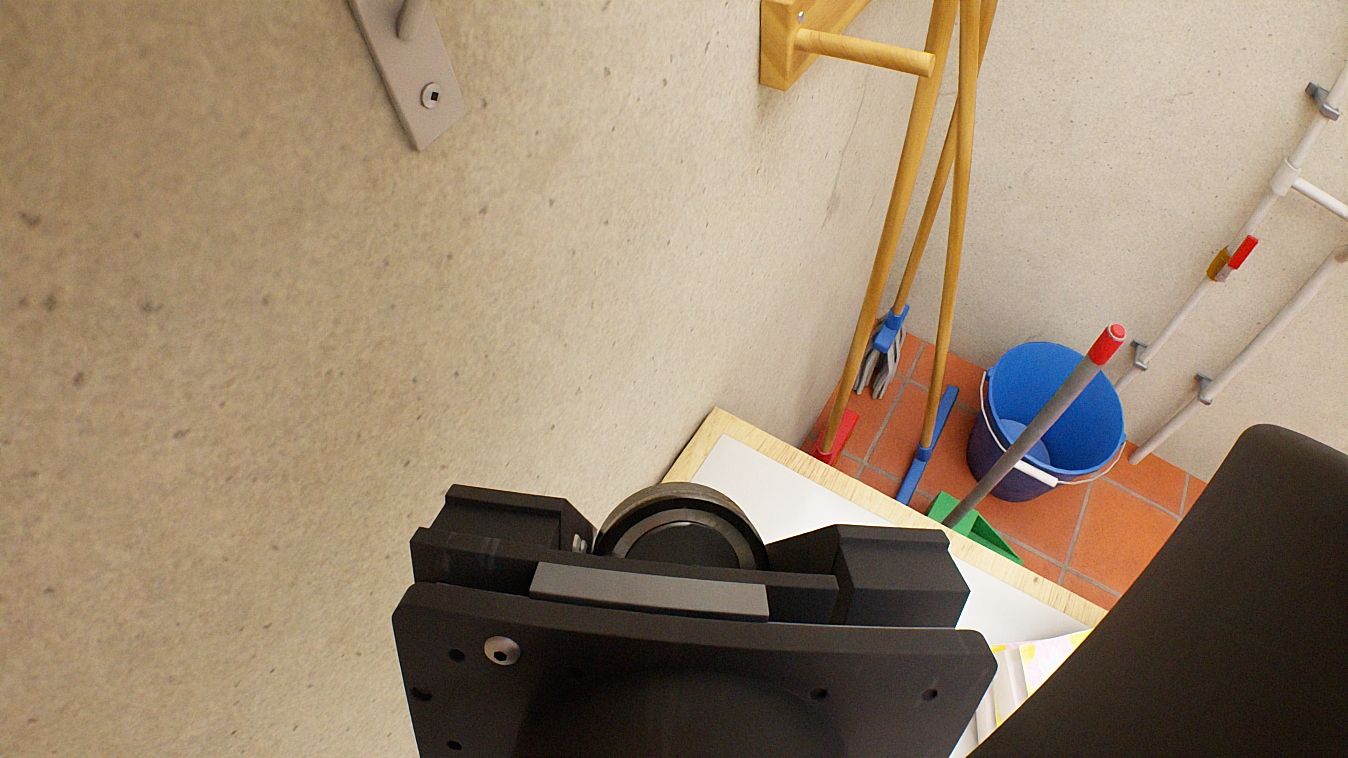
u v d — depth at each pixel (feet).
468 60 0.597
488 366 0.874
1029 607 1.429
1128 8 2.173
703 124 1.085
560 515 0.411
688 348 1.529
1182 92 2.263
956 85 3.086
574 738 0.275
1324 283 2.138
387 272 0.641
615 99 0.839
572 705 0.299
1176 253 2.865
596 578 0.340
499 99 0.661
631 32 0.795
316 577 0.736
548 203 0.824
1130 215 2.923
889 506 1.649
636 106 0.888
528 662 0.310
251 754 0.738
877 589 0.361
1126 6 2.173
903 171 1.990
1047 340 3.981
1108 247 3.162
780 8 1.027
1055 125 2.870
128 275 0.399
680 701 0.281
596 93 0.798
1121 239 3.065
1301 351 2.597
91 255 0.366
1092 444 3.591
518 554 0.354
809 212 1.924
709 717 0.272
